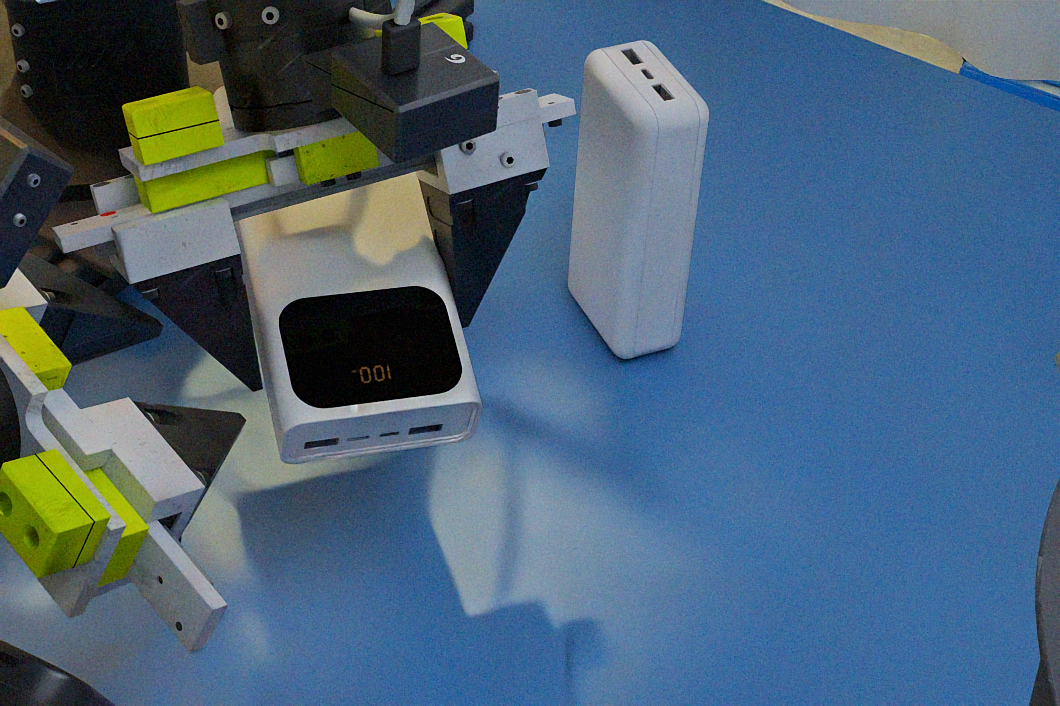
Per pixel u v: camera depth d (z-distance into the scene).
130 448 0.593
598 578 0.799
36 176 0.539
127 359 0.890
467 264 0.746
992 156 1.045
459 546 0.810
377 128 0.629
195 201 0.694
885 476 0.853
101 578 0.584
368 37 0.701
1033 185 1.026
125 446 0.593
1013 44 1.089
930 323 0.935
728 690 0.757
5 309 0.616
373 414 0.713
